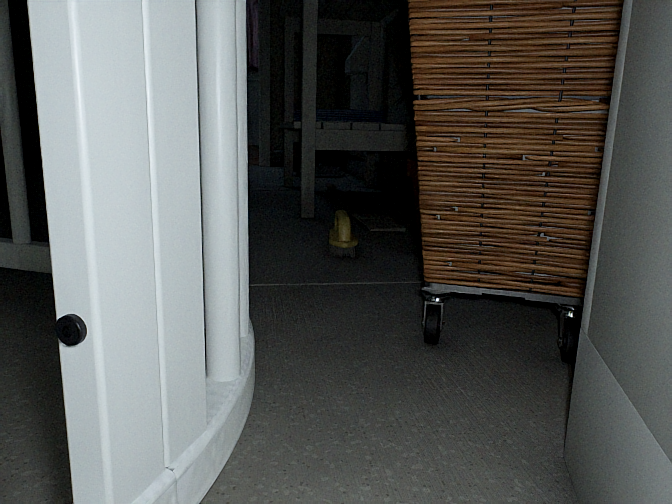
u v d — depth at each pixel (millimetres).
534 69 574
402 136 1610
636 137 327
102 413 208
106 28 190
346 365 613
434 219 647
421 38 594
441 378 587
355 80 3052
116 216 204
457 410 520
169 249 239
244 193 393
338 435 473
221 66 300
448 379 585
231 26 300
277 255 1132
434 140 620
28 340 660
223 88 303
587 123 572
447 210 638
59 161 189
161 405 245
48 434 463
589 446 377
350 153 3225
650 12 318
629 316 317
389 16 2295
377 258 1128
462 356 646
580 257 609
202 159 315
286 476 415
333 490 401
